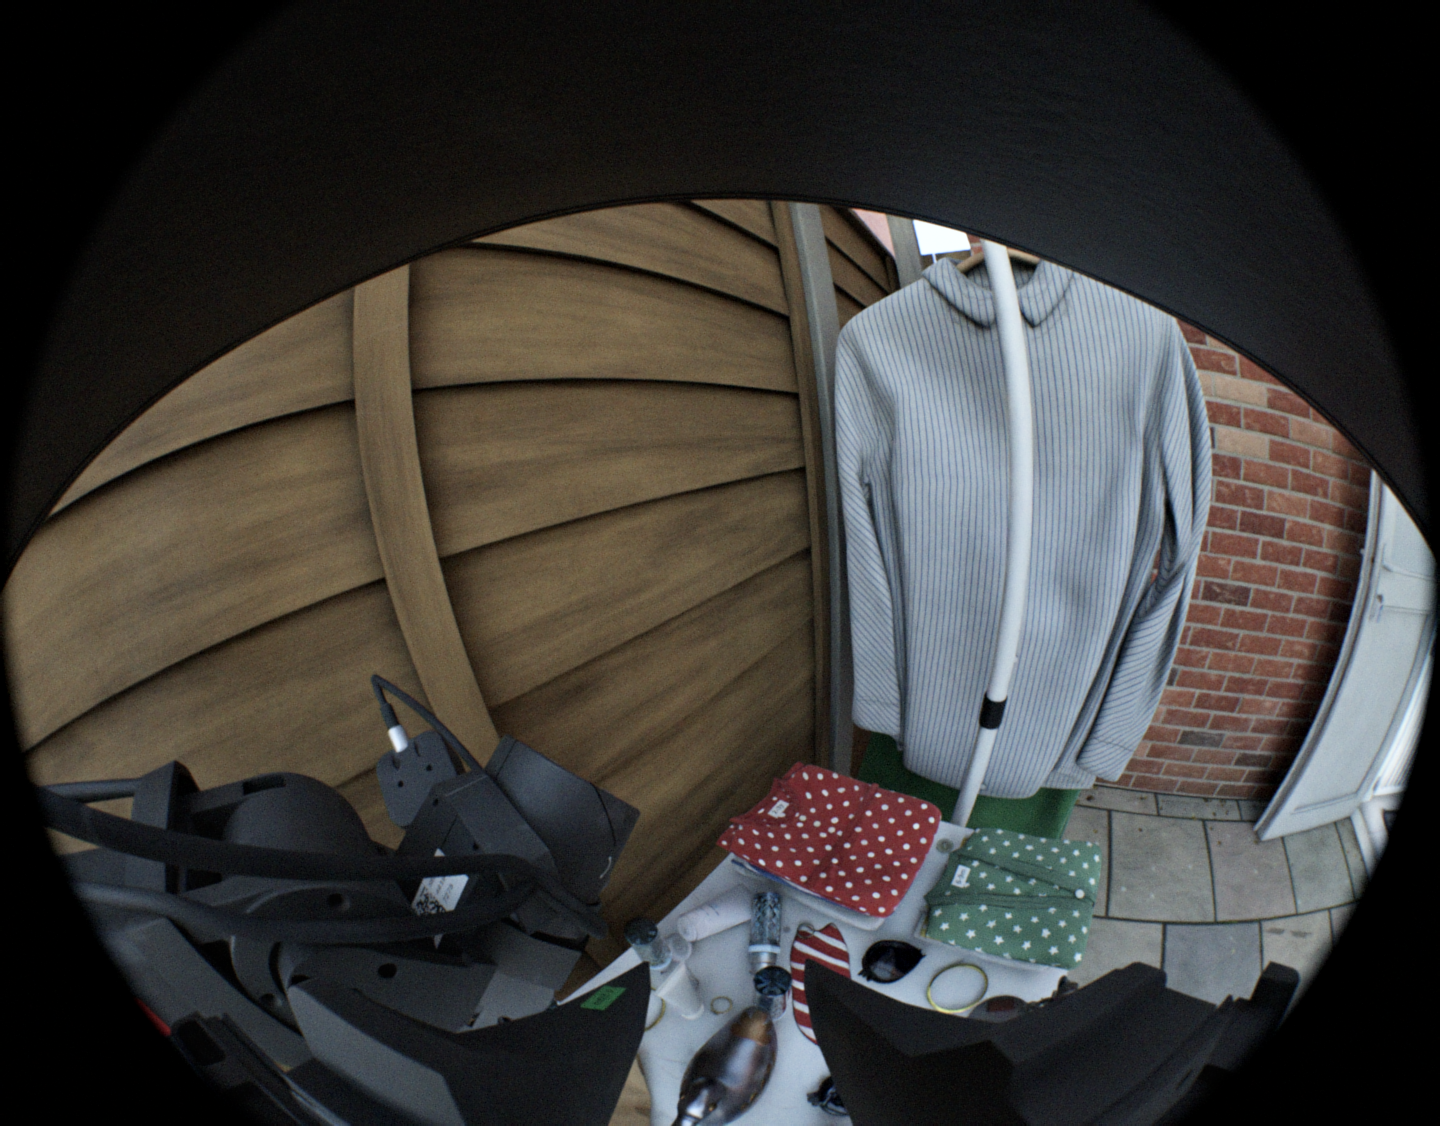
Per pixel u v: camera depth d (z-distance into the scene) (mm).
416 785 155
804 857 356
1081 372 295
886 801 406
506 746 127
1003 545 431
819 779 467
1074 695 381
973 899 260
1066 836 845
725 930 342
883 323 433
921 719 543
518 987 83
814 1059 183
